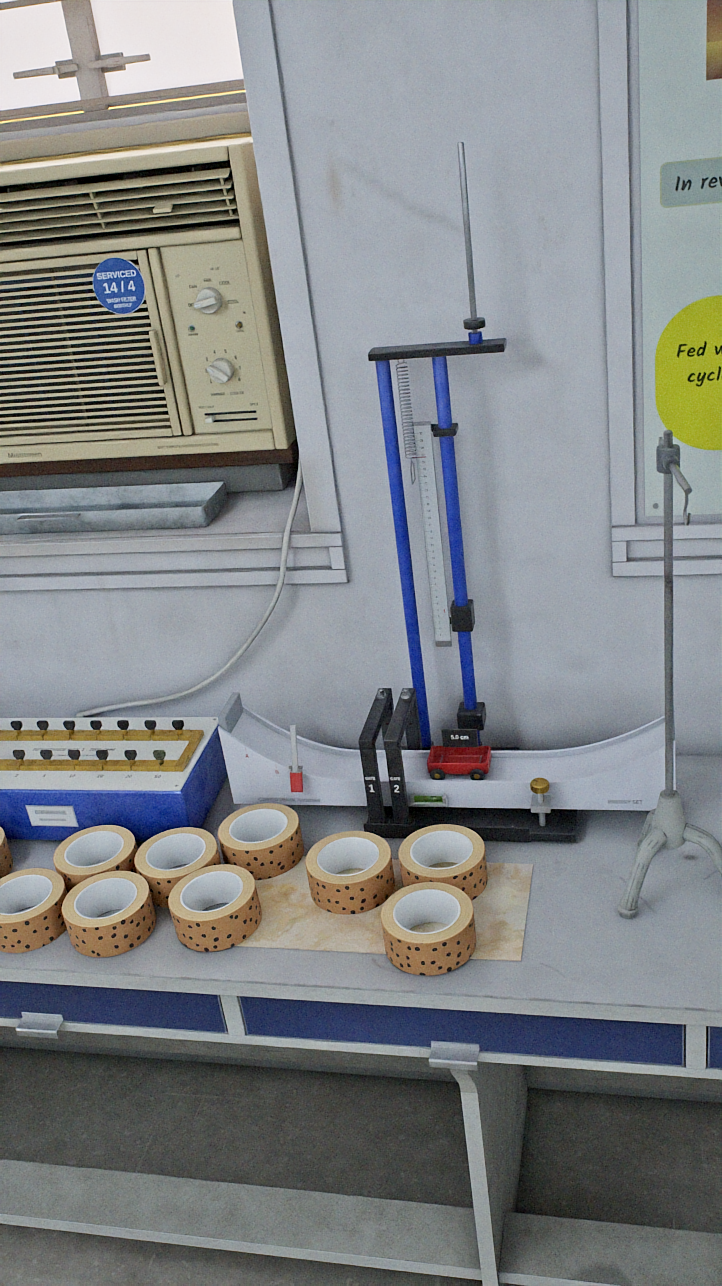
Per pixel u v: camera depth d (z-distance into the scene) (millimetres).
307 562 1722
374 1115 2117
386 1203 1816
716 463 1532
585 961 1375
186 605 1805
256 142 1462
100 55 1807
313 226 1502
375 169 1454
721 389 1487
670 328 1465
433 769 1617
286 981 1405
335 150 1454
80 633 1871
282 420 1709
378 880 1490
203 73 1800
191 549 1743
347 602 1745
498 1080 1722
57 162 1645
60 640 1885
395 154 1442
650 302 1456
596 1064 1383
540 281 1476
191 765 1681
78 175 1604
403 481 1638
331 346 1570
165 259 1645
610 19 1322
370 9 1373
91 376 1739
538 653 1719
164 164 1573
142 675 1884
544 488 1600
